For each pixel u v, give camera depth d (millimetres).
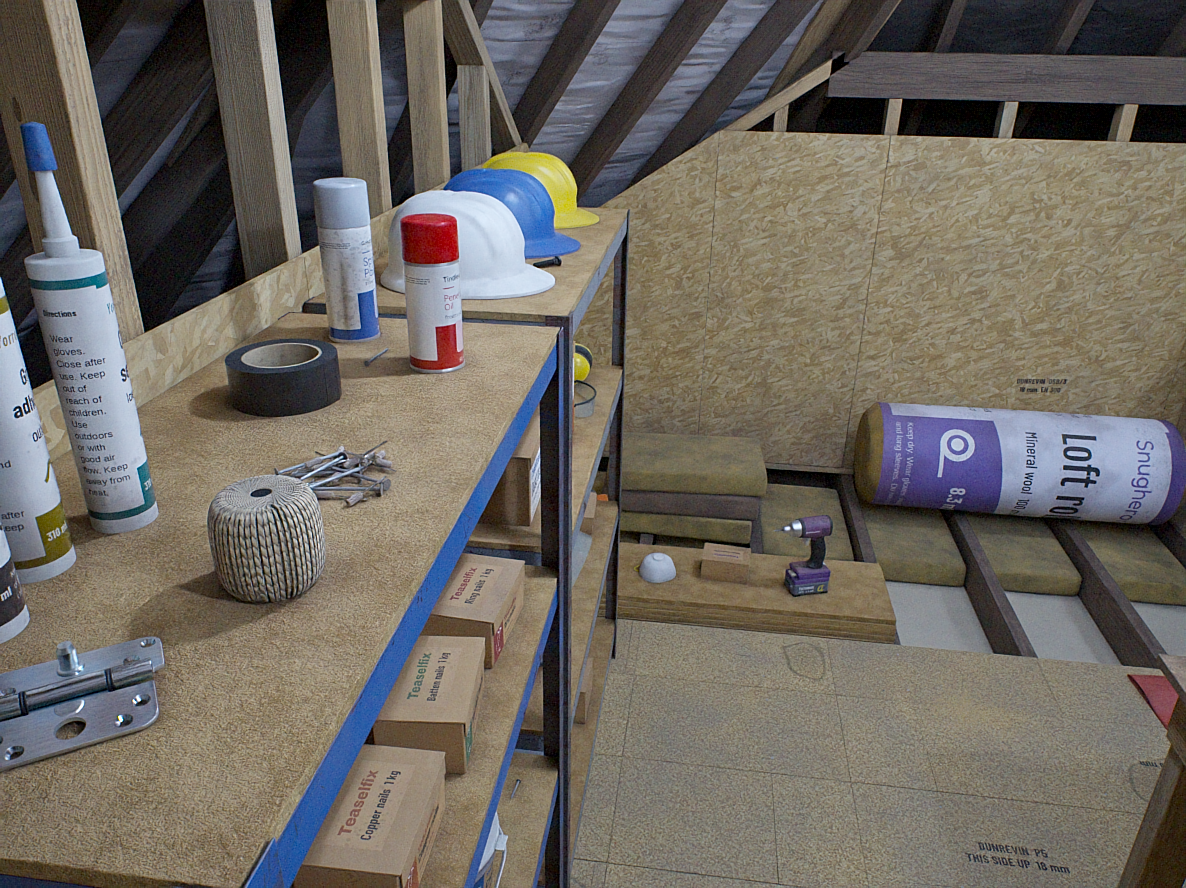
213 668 550
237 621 595
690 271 3506
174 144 2210
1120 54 3178
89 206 871
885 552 3276
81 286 621
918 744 2285
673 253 3485
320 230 1085
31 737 487
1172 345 3376
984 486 3256
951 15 2988
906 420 3312
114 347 653
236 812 449
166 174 2266
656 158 3513
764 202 3359
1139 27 3057
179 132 2171
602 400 2015
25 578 630
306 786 478
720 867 1935
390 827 827
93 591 624
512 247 1371
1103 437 3218
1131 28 3061
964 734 2320
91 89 861
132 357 931
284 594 611
